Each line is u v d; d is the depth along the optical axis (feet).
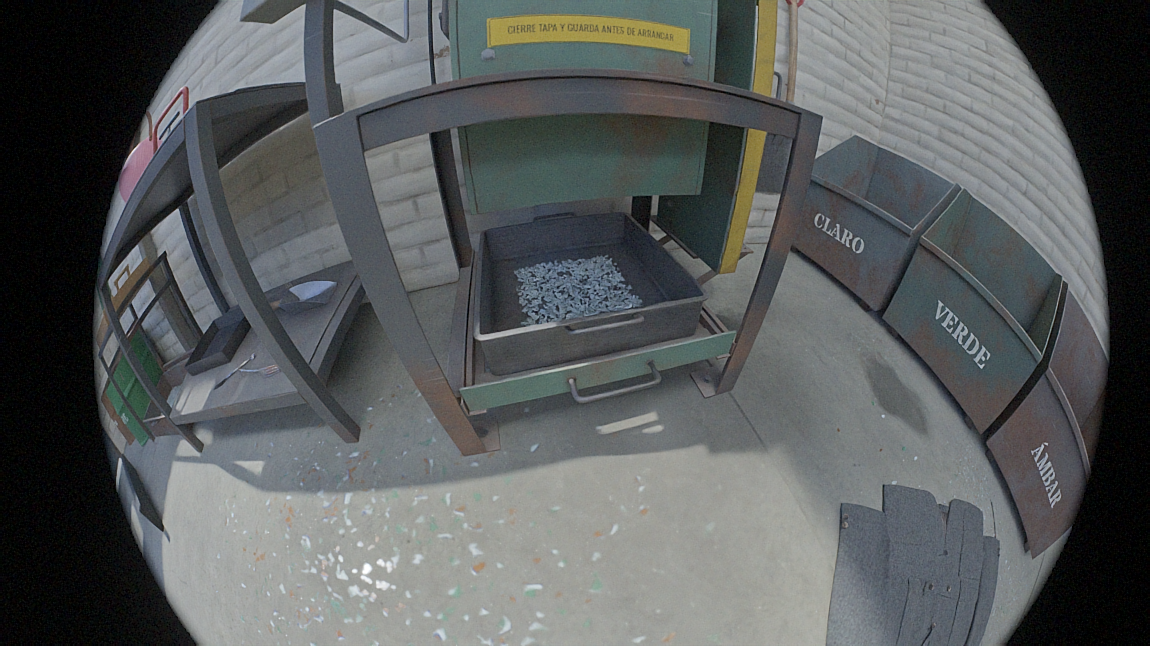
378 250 0.898
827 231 3.441
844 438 1.891
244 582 0.634
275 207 1.961
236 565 0.692
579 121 1.103
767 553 1.368
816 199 3.460
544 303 2.277
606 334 1.789
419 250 3.057
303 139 1.715
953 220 2.128
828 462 1.763
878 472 1.622
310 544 1.162
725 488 1.715
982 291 1.402
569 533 1.533
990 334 1.368
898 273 2.602
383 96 1.867
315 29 0.346
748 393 2.274
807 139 1.046
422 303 3.147
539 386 1.625
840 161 3.603
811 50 2.338
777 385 2.323
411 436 1.938
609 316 1.670
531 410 2.168
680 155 1.315
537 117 1.046
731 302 3.177
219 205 0.590
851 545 1.238
